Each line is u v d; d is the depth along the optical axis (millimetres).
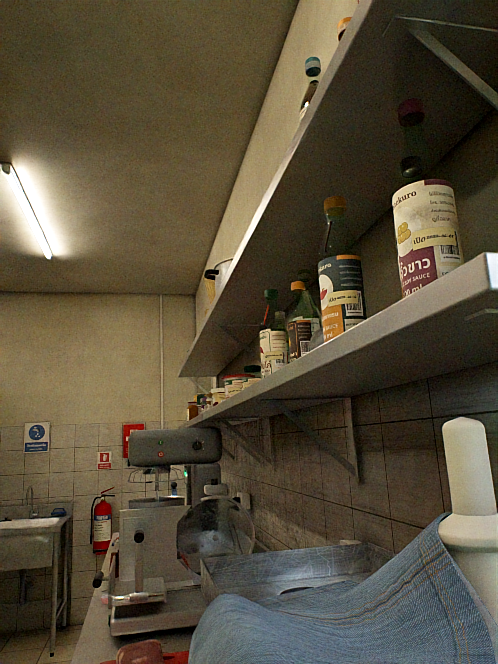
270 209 992
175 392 4522
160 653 1082
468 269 374
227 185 2778
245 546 1660
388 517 1046
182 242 3527
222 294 1540
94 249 3577
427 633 375
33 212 2976
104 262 3835
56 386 4323
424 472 913
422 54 606
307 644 391
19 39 1733
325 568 700
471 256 783
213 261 3575
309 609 480
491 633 348
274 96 1938
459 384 812
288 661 329
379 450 1085
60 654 3399
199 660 440
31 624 3890
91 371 4412
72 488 4168
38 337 4384
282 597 606
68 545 4066
